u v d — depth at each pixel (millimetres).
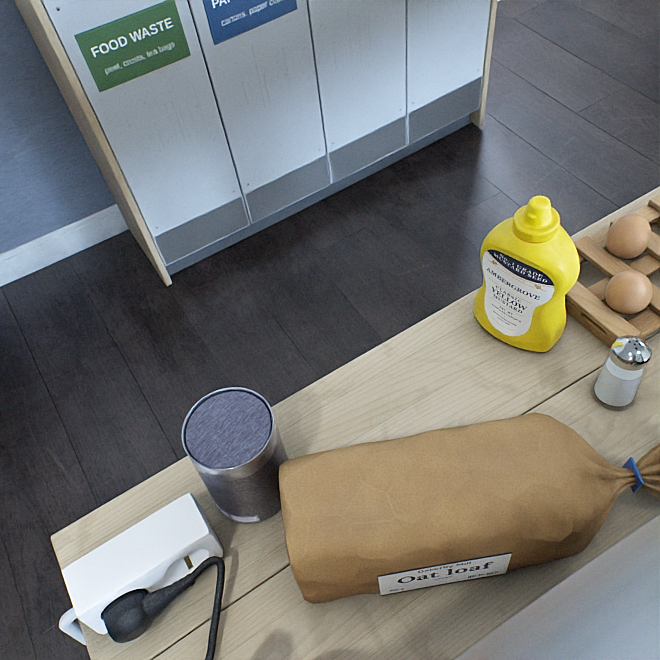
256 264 1956
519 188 2022
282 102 1724
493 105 2258
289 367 1731
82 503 1573
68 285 1980
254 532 675
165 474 723
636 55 2315
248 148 1760
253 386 1709
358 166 2014
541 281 673
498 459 572
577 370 746
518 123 2192
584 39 2400
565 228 1911
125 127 1548
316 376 1706
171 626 634
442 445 585
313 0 1591
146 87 1513
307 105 1771
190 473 720
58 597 1457
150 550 610
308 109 1781
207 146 1691
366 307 1820
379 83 1852
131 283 1961
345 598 631
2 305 1959
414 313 1792
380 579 579
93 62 1421
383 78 1848
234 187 1820
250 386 1710
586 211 1940
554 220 646
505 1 2591
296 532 555
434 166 2119
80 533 696
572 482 558
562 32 2439
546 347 749
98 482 1599
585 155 2072
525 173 2056
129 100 1512
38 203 1903
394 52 1811
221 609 638
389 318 1790
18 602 1462
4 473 1641
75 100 1505
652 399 717
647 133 2095
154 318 1875
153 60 1481
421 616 616
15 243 1948
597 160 2053
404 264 1896
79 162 1884
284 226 2037
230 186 1810
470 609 615
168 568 642
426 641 604
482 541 555
